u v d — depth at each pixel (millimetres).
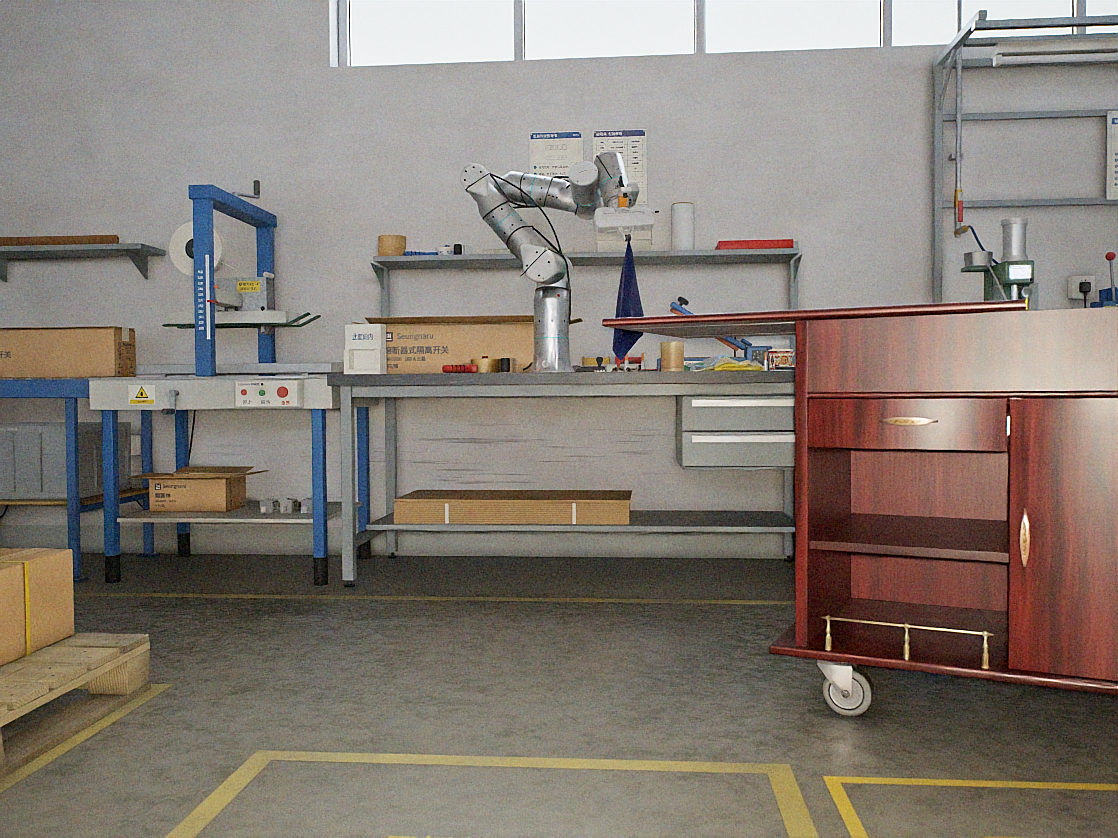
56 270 4060
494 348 3494
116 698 2061
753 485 3833
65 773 1698
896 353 1875
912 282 3758
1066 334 1739
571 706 2042
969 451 2299
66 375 3639
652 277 3845
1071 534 1745
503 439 3915
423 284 3926
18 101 4054
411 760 1745
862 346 1904
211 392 3359
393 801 1572
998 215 3723
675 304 3651
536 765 1718
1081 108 3685
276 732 1897
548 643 2557
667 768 1700
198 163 3993
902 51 3737
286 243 3971
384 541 3970
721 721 1943
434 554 3953
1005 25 3221
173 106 3996
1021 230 3276
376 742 1839
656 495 3868
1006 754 1757
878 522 2246
